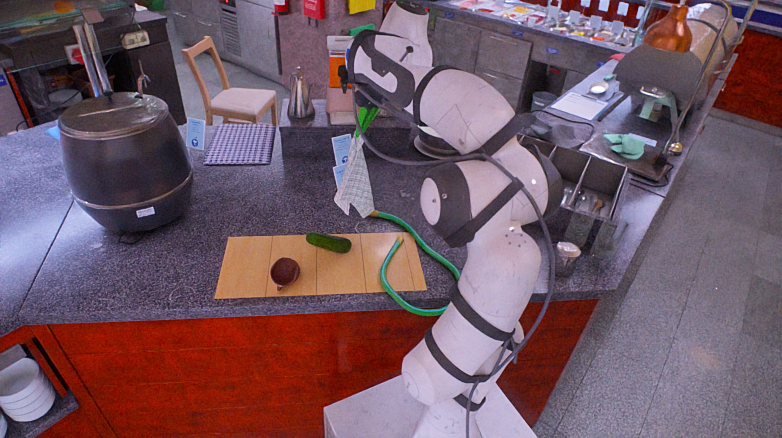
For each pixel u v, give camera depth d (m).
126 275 1.261
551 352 1.569
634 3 4.788
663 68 2.029
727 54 2.434
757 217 3.347
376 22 4.241
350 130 1.778
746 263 2.912
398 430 1.069
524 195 0.646
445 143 1.818
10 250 1.303
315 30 3.990
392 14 0.920
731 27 2.612
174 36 5.673
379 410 1.106
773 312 2.576
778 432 1.983
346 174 1.273
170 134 1.299
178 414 1.529
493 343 0.729
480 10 4.047
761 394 2.136
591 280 1.374
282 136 1.762
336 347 1.405
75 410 1.429
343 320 1.331
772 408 2.079
